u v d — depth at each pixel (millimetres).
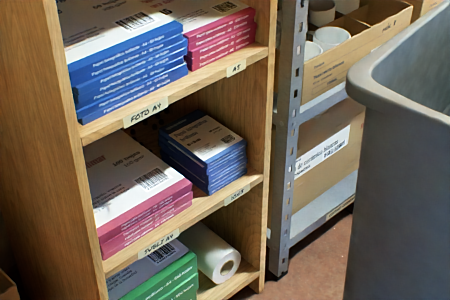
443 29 997
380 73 867
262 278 1641
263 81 1283
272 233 1626
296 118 1406
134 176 1311
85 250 1173
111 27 1080
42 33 905
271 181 1576
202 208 1338
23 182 1274
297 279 1705
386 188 884
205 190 1367
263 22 1208
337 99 1491
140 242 1265
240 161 1387
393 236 920
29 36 943
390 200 889
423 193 841
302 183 1673
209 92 1439
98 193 1272
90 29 1075
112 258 1234
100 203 1251
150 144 1499
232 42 1195
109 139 1403
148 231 1281
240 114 1388
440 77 1073
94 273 1191
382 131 840
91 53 1017
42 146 1104
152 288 1380
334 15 1589
